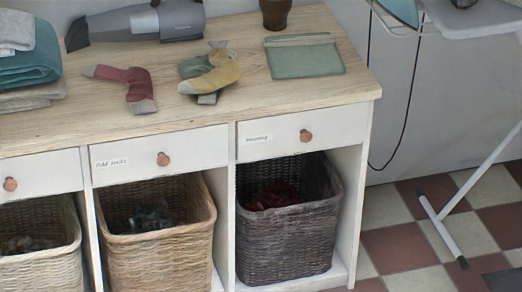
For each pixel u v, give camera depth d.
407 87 3.337
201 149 2.658
